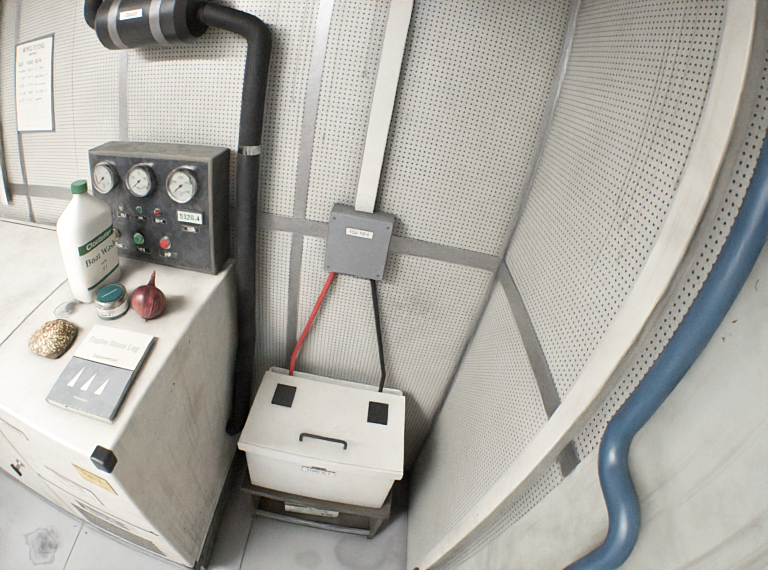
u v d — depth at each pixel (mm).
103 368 555
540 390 605
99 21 506
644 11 356
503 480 569
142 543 717
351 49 688
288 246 965
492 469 722
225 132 804
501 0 596
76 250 618
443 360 1142
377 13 640
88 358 562
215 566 1009
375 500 1034
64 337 572
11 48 611
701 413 237
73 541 871
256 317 1106
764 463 149
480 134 770
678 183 332
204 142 818
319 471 950
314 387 1101
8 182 881
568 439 472
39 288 692
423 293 1013
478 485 769
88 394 501
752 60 175
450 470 992
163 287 804
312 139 805
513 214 867
